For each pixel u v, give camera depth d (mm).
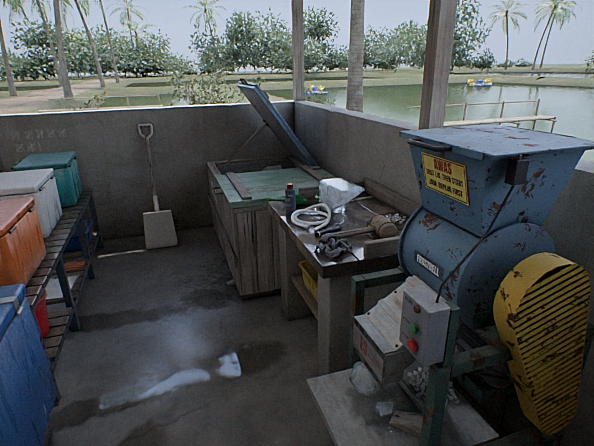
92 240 3415
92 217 3623
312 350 2341
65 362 2288
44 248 2248
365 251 1717
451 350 1055
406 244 1394
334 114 3117
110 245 3795
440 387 1094
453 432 1359
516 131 1241
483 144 1059
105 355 2337
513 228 1125
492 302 1206
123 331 2547
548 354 1126
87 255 3119
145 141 3649
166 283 3104
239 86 3562
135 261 3469
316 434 1809
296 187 2802
